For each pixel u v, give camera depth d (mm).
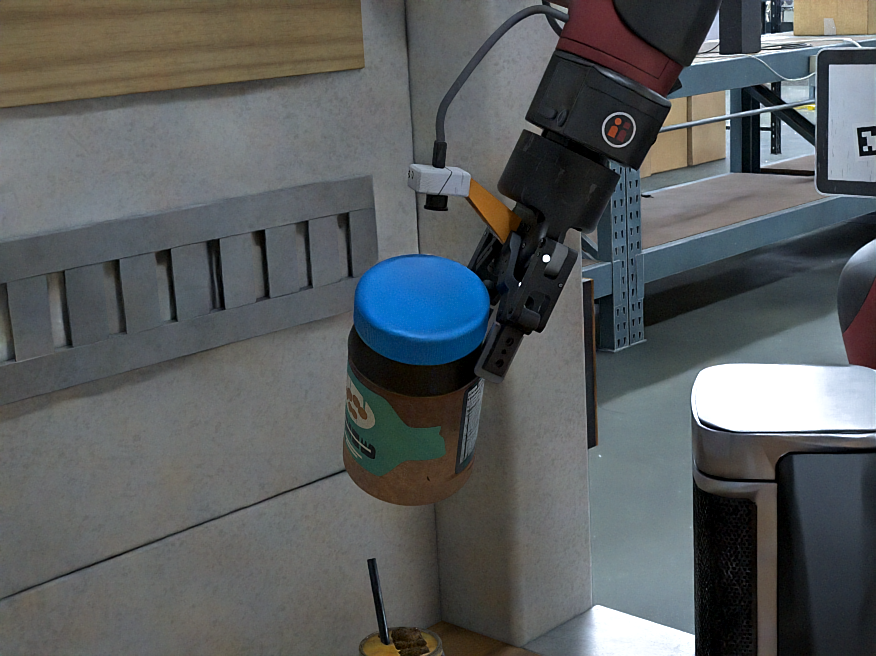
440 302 965
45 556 1161
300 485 1356
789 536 921
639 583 2928
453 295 971
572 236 1438
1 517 1128
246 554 1317
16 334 1104
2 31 1066
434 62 1370
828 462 904
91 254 1144
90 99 1140
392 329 941
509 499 1425
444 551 1503
